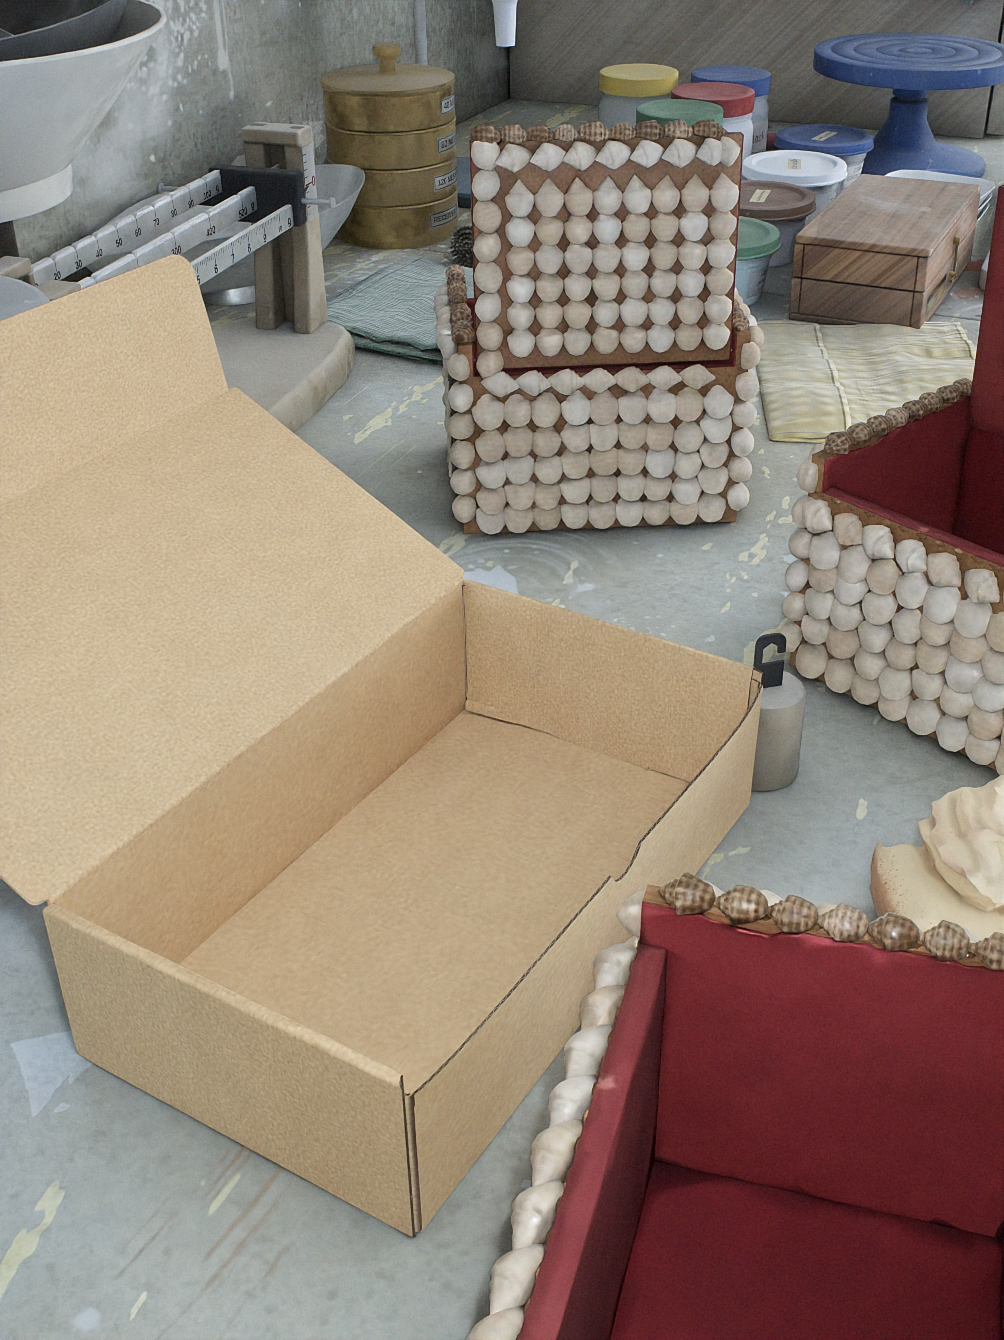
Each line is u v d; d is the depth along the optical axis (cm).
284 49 123.6
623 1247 38.6
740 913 37.1
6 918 53.0
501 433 74.4
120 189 108.2
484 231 68.9
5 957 51.3
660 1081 41.3
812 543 62.0
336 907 52.9
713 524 78.1
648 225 69.2
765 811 57.7
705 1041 40.0
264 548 57.0
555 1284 30.4
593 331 72.3
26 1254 41.4
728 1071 40.4
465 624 61.4
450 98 115.8
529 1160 43.9
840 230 101.7
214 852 50.6
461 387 72.6
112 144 106.3
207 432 60.1
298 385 89.3
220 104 117.1
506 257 69.7
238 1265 41.0
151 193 111.5
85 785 47.1
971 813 49.0
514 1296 30.8
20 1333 39.4
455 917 52.4
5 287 65.4
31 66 66.6
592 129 67.1
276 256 95.8
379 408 91.6
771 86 153.0
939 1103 38.8
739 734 52.8
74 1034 46.7
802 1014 38.5
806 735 61.9
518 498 75.6
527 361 72.7
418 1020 48.3
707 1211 41.7
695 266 70.2
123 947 42.6
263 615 54.7
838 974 37.4
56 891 44.3
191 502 57.1
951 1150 39.6
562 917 52.4
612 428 74.3
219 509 57.5
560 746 61.1
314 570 57.3
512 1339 29.8
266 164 92.5
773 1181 42.2
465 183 130.9
